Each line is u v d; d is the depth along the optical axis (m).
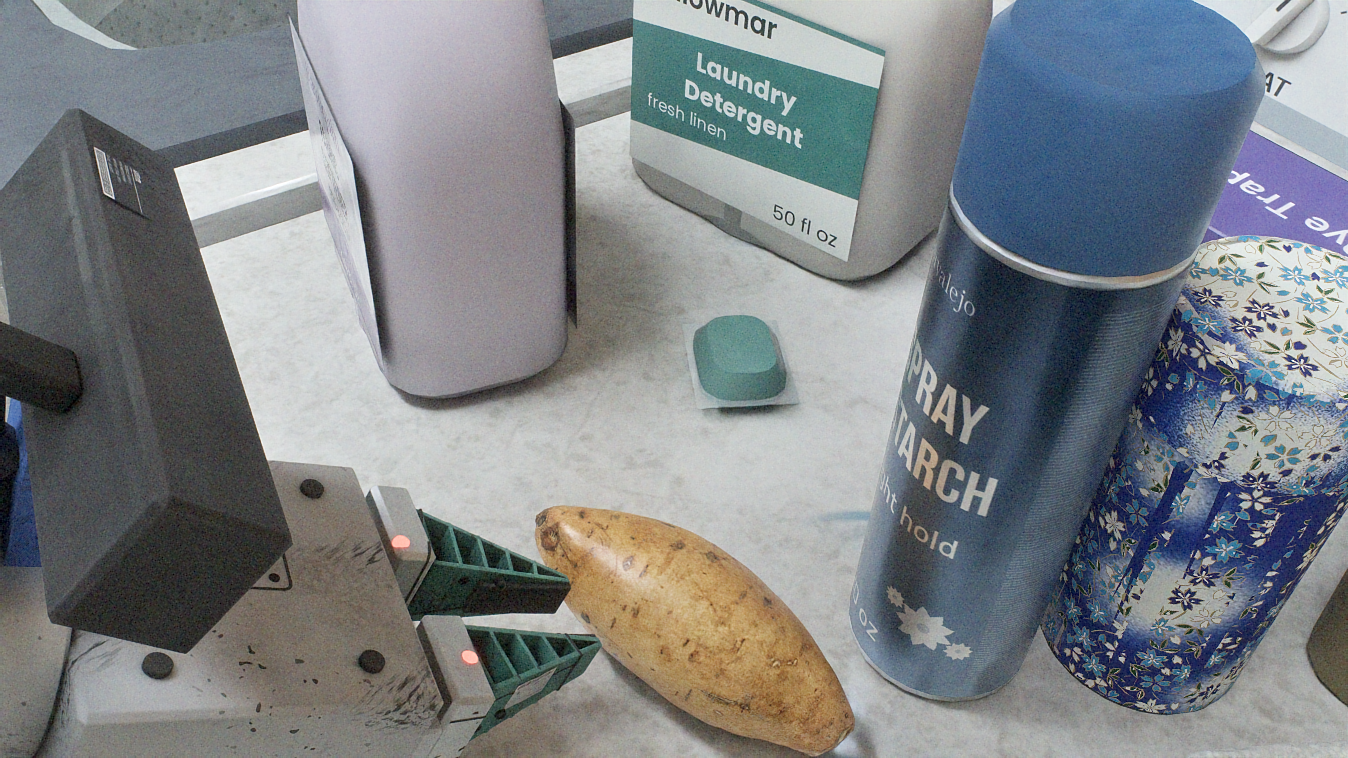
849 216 0.532
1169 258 0.283
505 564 0.357
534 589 0.358
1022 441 0.320
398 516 0.337
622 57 0.714
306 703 0.266
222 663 0.263
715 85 0.542
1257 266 0.344
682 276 0.565
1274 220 0.428
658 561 0.377
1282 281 0.340
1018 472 0.327
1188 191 0.269
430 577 0.337
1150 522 0.359
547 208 0.449
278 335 0.521
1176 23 0.279
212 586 0.199
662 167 0.591
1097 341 0.295
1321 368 0.313
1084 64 0.262
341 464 0.469
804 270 0.573
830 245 0.548
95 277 0.224
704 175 0.576
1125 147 0.259
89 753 0.242
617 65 0.707
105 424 0.201
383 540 0.332
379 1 0.393
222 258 0.557
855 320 0.548
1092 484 0.342
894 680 0.406
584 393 0.505
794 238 0.561
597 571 0.377
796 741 0.373
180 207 0.265
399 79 0.400
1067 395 0.307
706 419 0.497
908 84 0.492
